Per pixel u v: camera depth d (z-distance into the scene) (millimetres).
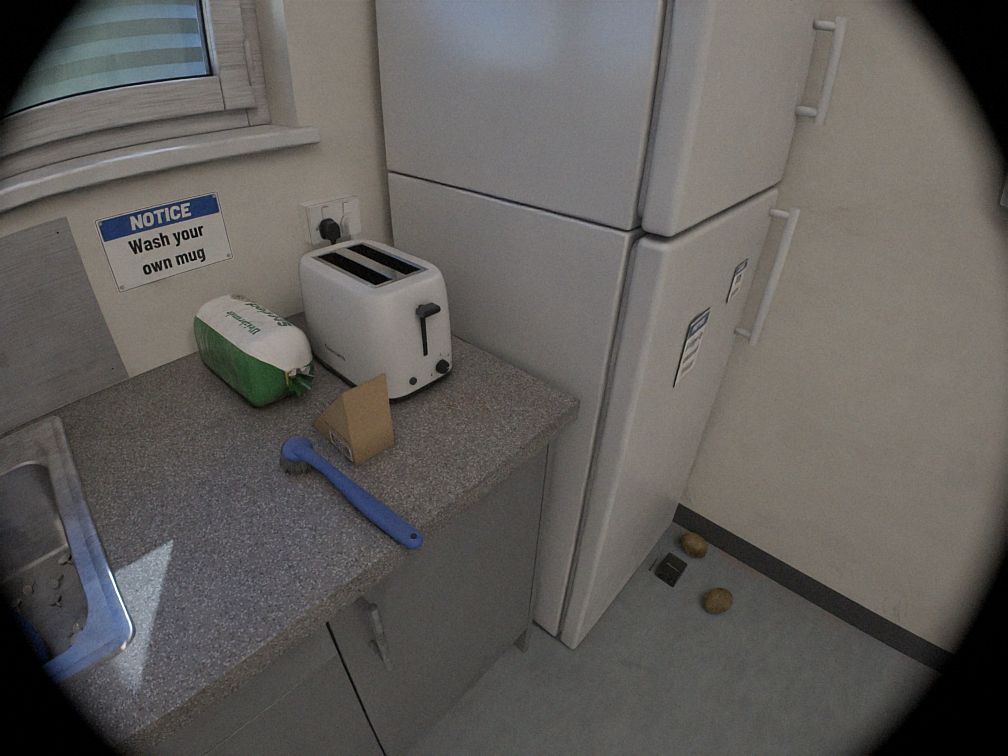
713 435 1428
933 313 916
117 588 468
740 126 677
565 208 727
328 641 582
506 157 765
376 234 1098
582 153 670
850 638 1278
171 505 575
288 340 719
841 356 1090
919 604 1135
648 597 1429
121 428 692
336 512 580
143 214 728
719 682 1203
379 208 1076
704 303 869
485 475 638
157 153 687
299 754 633
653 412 887
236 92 838
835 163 947
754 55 623
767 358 1224
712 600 1353
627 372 767
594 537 992
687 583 1467
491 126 761
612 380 800
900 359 997
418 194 952
